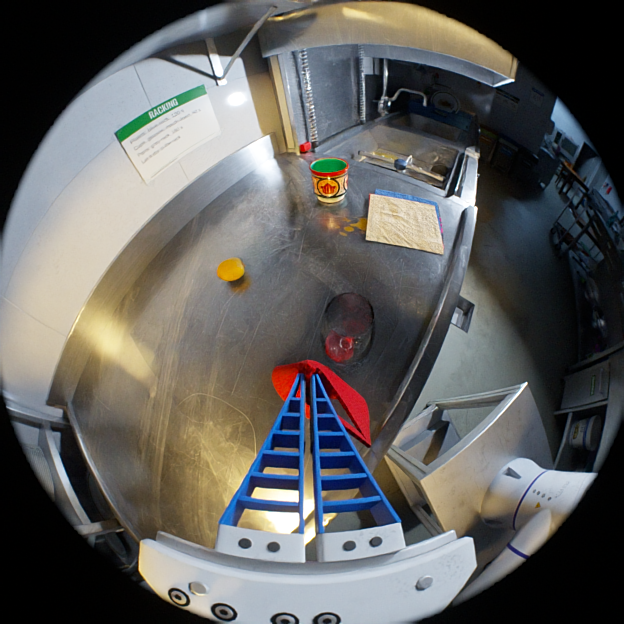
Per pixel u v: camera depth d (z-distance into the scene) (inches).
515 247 54.75
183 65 7.36
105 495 7.38
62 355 11.08
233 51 9.35
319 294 14.88
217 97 13.63
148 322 15.61
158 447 10.84
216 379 12.94
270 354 13.38
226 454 10.73
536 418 11.87
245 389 12.52
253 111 18.65
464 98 60.18
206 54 7.79
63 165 4.94
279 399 12.10
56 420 9.49
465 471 11.78
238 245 17.96
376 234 16.68
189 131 14.39
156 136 11.78
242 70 12.53
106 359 14.45
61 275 9.71
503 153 67.27
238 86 14.19
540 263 50.74
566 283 45.37
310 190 20.58
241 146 21.38
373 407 11.36
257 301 15.17
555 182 87.15
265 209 19.87
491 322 44.91
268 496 9.42
